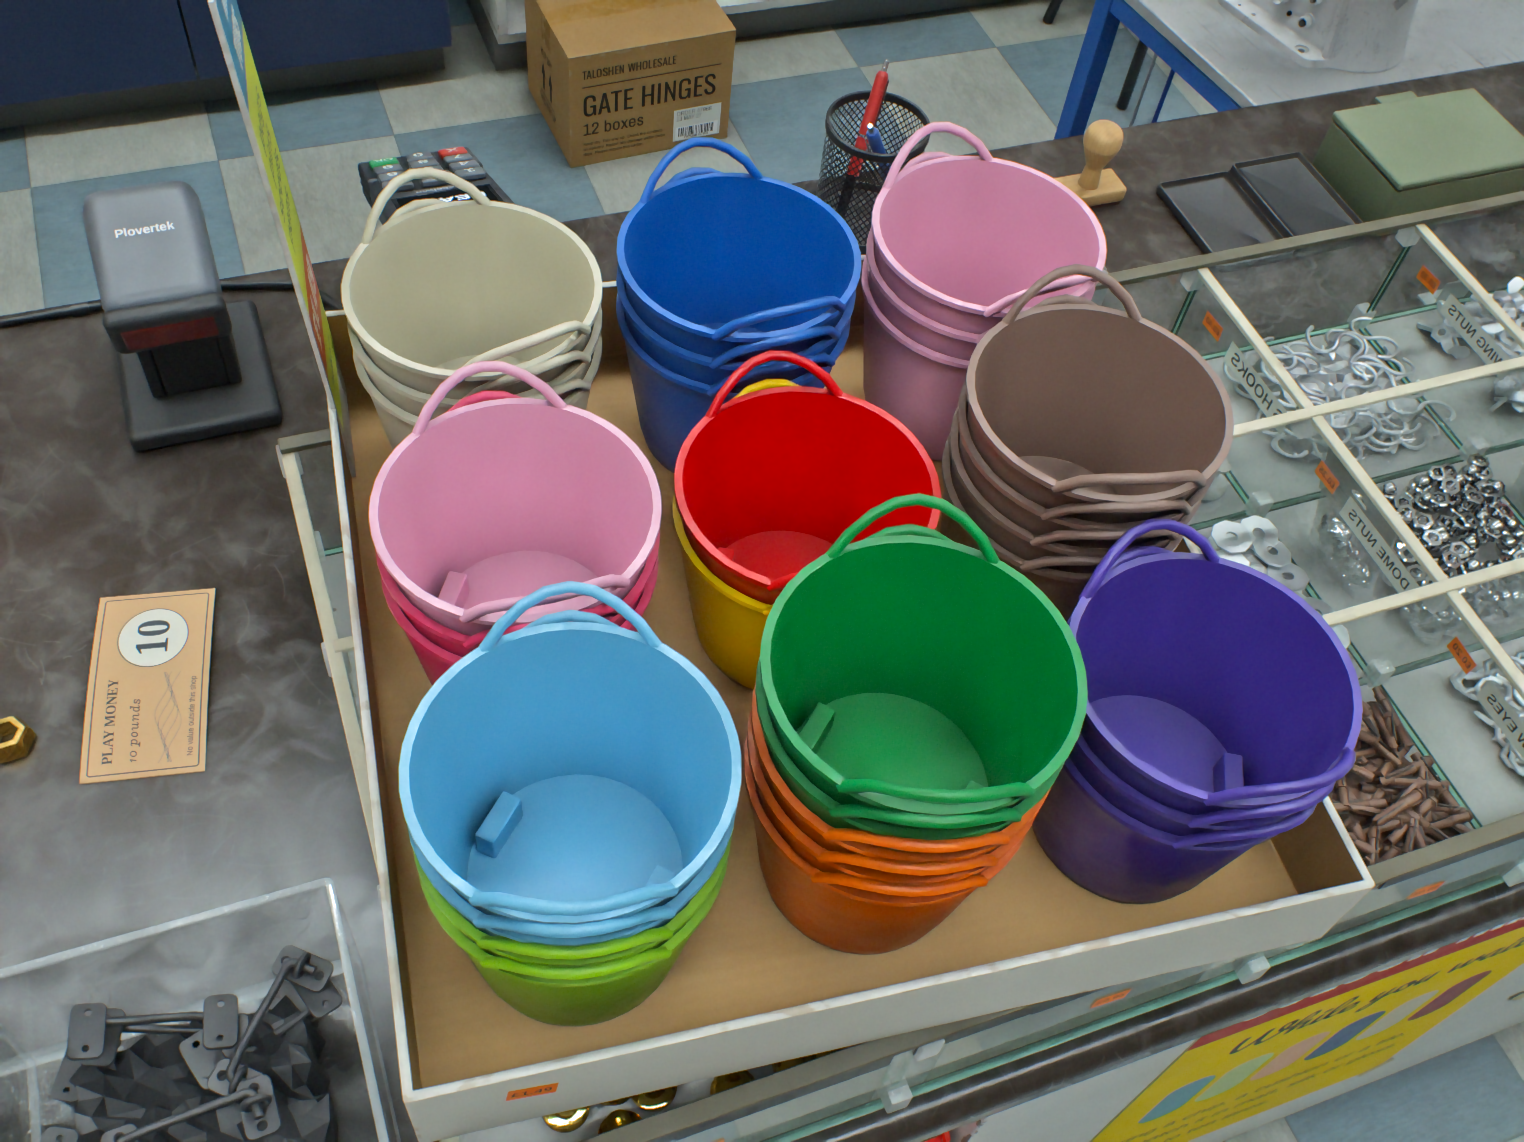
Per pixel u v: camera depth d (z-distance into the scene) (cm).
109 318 84.3
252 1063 69.2
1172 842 61.4
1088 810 64.0
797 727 64.9
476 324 81.0
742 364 73.3
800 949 67.6
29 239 229.7
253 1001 76.0
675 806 62.7
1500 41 171.3
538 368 68.8
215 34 238.8
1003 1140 104.3
